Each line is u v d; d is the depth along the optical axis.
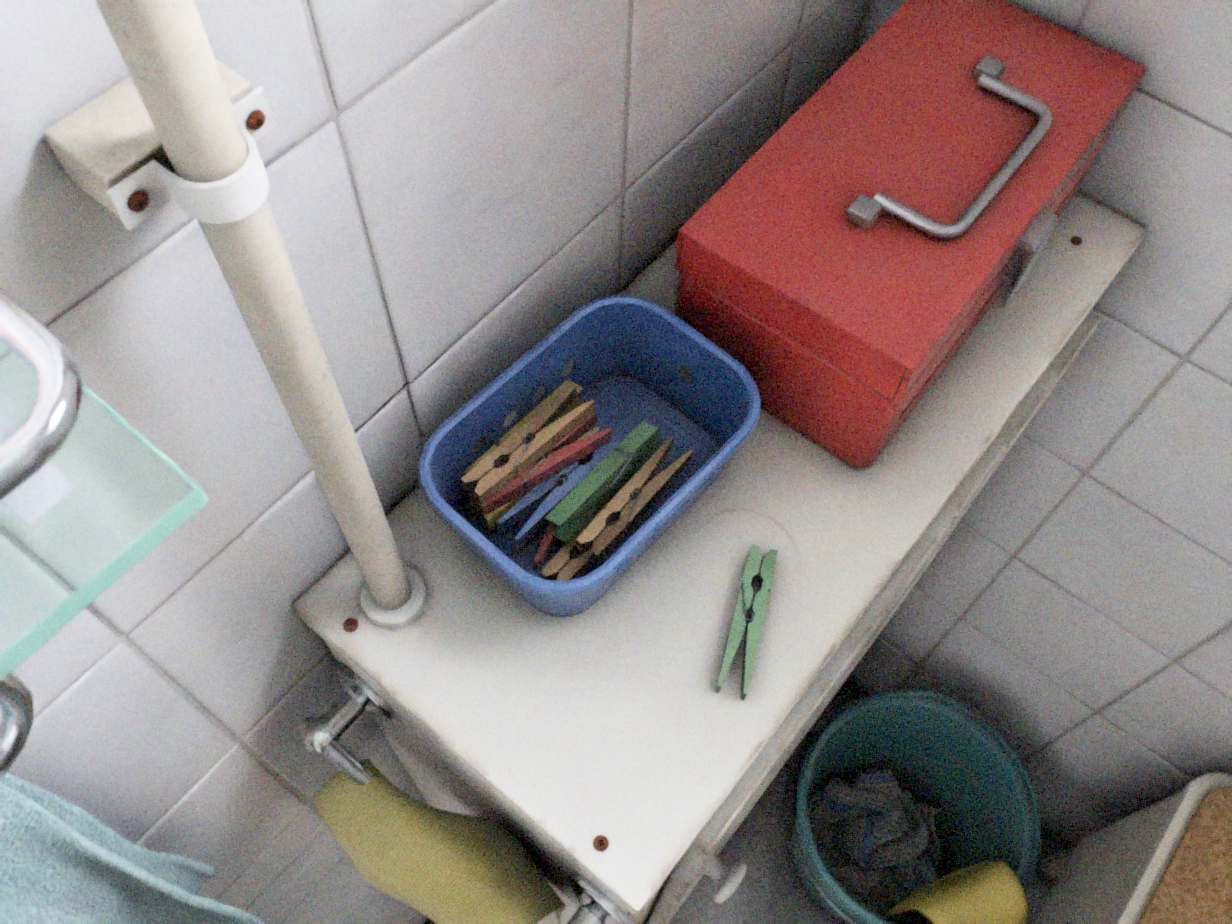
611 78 0.445
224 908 0.517
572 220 0.491
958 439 0.537
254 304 0.283
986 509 0.906
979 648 1.074
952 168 0.501
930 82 0.531
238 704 0.505
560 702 0.464
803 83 0.624
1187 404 0.686
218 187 0.243
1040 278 0.591
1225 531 0.740
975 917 0.980
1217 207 0.579
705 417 0.525
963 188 0.495
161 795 0.496
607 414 0.536
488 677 0.469
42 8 0.232
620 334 0.523
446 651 0.475
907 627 1.145
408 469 0.504
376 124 0.343
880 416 0.481
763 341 0.497
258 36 0.284
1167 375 0.682
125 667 0.410
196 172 0.241
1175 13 0.523
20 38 0.232
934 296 0.462
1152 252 0.625
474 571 0.494
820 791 1.263
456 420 0.469
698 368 0.506
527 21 0.376
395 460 0.488
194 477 0.374
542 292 0.509
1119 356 0.695
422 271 0.415
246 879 0.651
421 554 0.498
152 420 0.339
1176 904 0.849
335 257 0.366
